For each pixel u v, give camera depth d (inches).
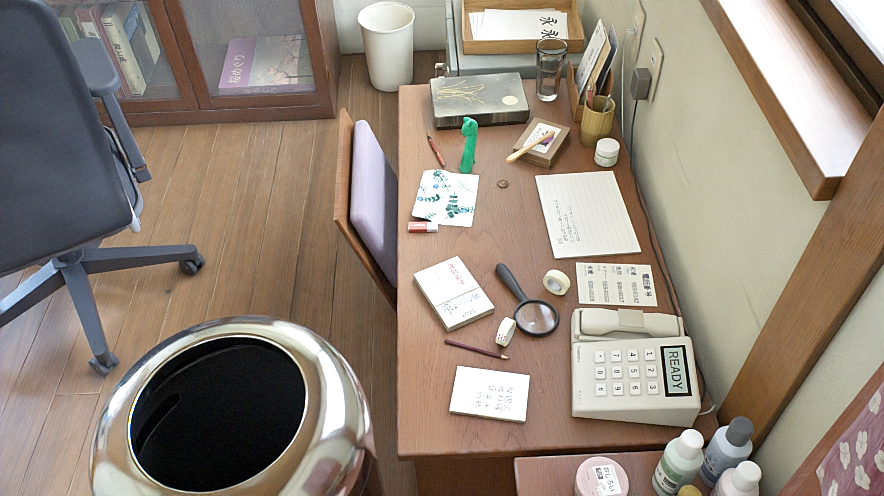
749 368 46.65
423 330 56.94
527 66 80.99
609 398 50.35
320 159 95.72
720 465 43.92
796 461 42.25
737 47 44.34
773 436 45.05
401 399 52.73
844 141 36.97
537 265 61.33
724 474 41.92
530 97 77.83
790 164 41.37
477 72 81.27
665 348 51.82
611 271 60.58
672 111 61.07
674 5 59.40
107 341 76.15
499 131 73.93
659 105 64.44
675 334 53.24
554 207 65.79
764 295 45.42
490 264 61.53
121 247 78.28
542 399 52.46
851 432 27.30
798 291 39.86
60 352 75.33
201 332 37.69
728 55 49.20
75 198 63.01
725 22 45.95
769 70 41.45
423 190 67.76
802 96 39.67
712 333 54.36
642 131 69.97
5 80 53.64
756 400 45.83
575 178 68.42
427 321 57.54
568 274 60.56
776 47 43.06
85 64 66.73
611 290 59.18
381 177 72.01
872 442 25.41
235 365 43.22
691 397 48.75
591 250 62.06
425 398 52.74
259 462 51.91
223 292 80.38
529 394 52.77
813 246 38.06
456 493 57.51
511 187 68.10
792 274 40.45
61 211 62.80
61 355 75.06
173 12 88.49
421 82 107.31
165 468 43.17
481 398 52.22
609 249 62.09
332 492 33.29
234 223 87.82
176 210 89.64
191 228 87.40
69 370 73.76
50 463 66.77
